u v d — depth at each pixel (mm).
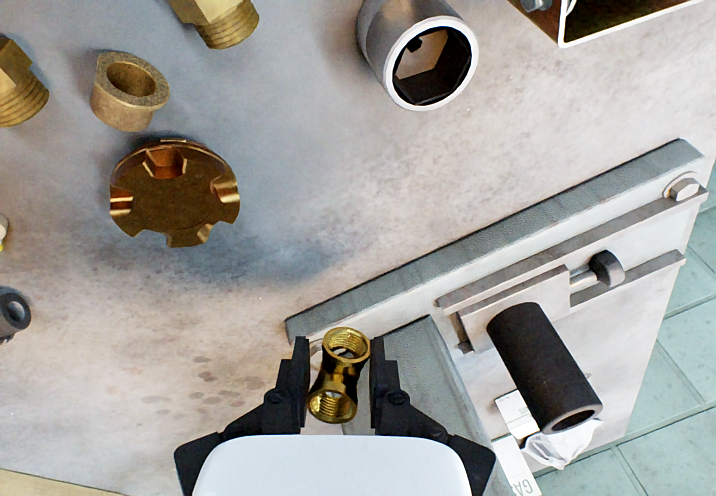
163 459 531
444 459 182
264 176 282
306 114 259
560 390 340
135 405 432
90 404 411
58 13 194
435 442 191
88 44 205
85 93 219
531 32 260
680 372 1176
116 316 338
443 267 368
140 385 410
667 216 361
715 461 1058
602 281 396
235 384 453
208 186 246
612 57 288
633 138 347
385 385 227
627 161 365
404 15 198
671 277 541
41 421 410
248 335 399
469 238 374
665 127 348
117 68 208
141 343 368
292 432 228
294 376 231
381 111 270
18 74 187
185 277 327
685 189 347
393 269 386
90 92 220
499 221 375
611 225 364
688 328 1220
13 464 450
